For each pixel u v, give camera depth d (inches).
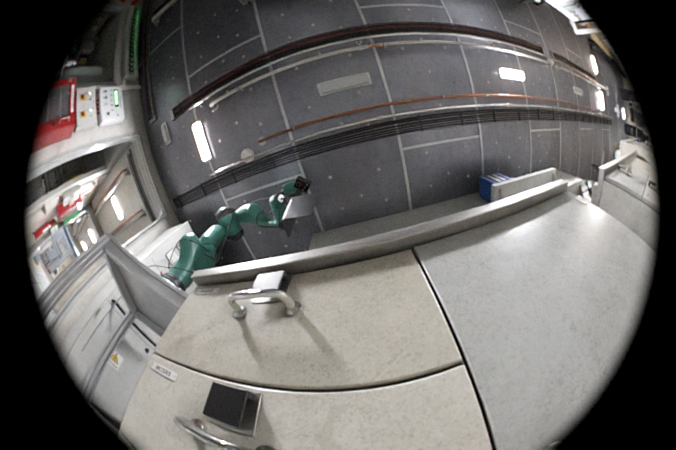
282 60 42.21
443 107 47.54
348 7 36.58
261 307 11.44
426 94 49.00
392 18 38.03
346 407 4.99
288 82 47.77
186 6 26.80
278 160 57.15
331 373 6.62
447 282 9.46
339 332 8.67
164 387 4.92
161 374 5.77
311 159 57.92
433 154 56.98
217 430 3.50
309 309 10.58
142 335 24.47
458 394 4.12
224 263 75.17
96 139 23.88
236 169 57.69
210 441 2.16
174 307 13.78
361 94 49.80
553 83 37.76
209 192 60.88
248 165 58.04
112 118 28.18
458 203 59.27
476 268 9.46
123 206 62.75
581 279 4.51
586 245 5.67
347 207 64.54
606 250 3.99
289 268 14.24
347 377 6.30
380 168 59.18
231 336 9.30
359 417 4.48
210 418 4.00
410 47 42.50
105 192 54.37
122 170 51.59
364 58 44.88
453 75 45.41
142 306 17.81
